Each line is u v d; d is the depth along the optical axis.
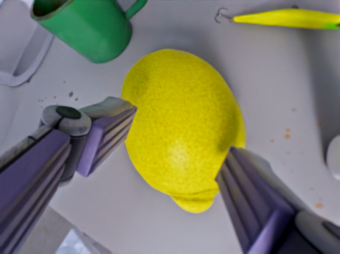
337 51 0.107
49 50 0.306
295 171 0.095
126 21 0.206
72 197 0.168
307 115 0.103
